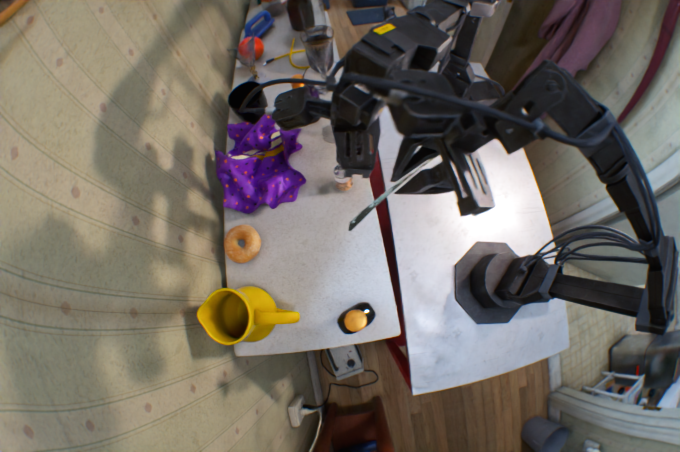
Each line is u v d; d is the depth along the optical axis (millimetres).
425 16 228
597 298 262
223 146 620
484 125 192
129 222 271
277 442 523
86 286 180
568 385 988
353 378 1126
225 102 652
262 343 460
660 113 293
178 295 353
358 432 900
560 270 362
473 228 596
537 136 160
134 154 290
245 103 270
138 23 253
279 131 515
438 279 566
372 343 1174
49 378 81
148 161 323
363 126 314
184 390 294
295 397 759
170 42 364
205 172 511
